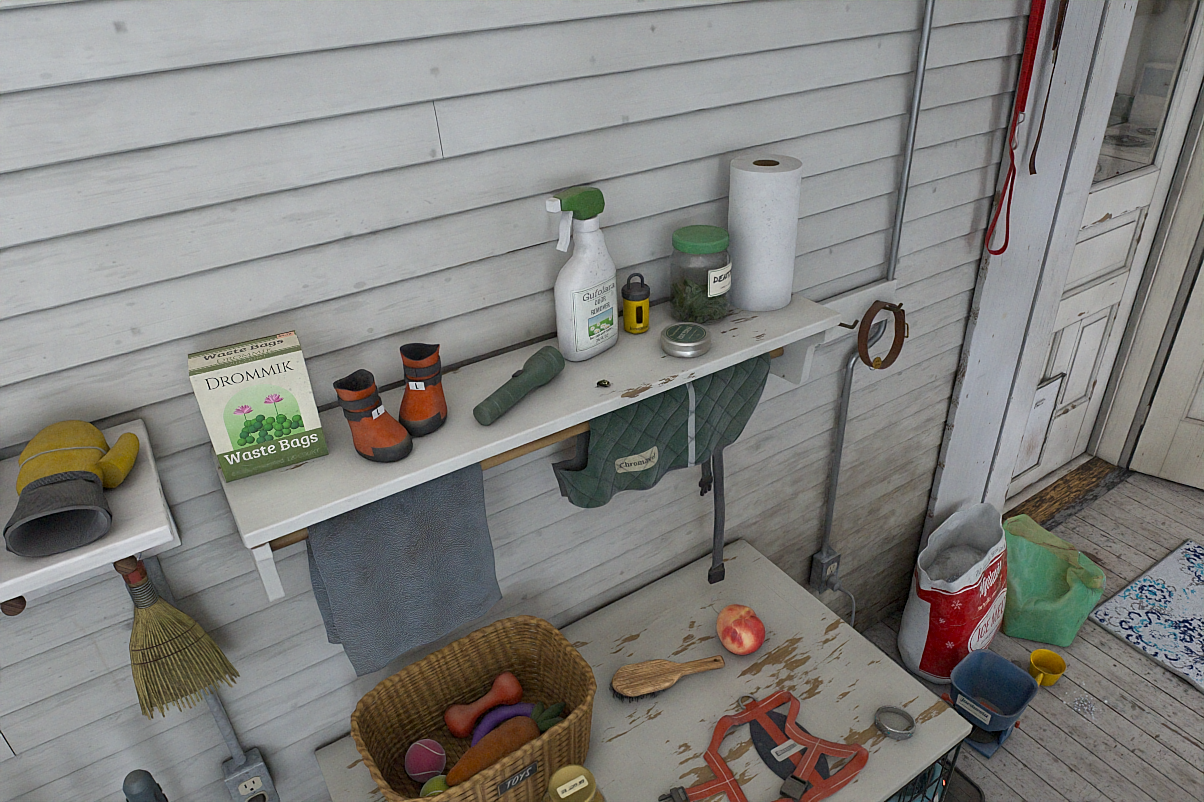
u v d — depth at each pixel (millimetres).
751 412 1412
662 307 1343
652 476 1320
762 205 1222
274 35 879
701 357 1187
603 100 1142
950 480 2192
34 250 844
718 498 1474
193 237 924
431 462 985
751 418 1635
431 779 1225
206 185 907
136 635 1006
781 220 1237
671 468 1369
